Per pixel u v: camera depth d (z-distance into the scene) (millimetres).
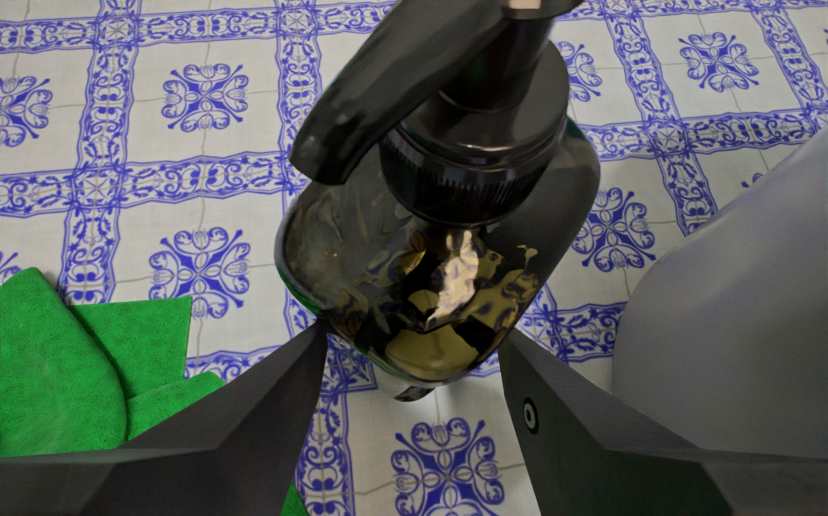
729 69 313
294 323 233
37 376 204
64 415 193
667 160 283
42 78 276
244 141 269
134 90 277
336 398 221
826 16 337
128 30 293
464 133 61
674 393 162
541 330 239
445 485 211
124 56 285
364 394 223
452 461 214
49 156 258
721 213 183
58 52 283
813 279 106
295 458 102
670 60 312
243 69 287
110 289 233
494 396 226
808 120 301
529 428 100
